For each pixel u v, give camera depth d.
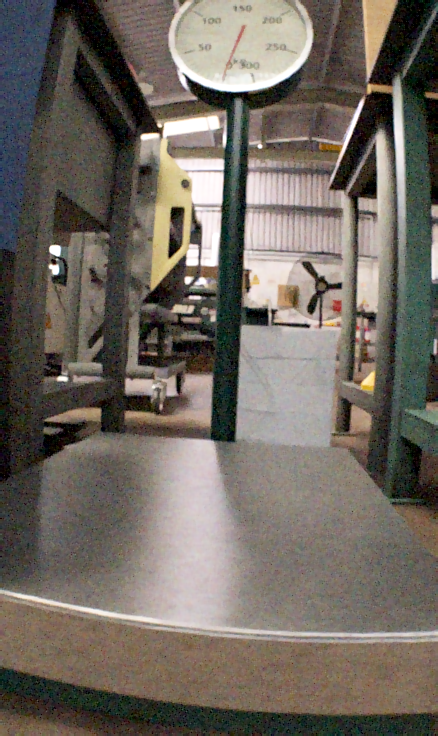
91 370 1.582
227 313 0.723
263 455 0.620
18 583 0.240
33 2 0.458
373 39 0.801
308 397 0.912
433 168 1.128
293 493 0.456
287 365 0.913
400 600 0.243
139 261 1.600
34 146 0.628
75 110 0.808
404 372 0.717
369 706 0.211
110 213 1.085
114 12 5.340
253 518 0.383
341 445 1.186
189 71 0.699
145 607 0.233
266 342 0.916
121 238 1.077
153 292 2.246
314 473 0.534
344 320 1.337
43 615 0.226
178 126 9.227
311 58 6.888
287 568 0.290
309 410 0.913
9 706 0.242
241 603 0.243
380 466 0.893
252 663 0.216
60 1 0.604
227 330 0.724
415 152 0.699
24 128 0.502
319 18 5.783
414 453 0.719
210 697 0.219
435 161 1.080
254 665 0.216
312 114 9.032
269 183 10.393
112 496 0.417
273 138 10.219
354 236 1.318
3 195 0.480
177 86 7.581
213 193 10.529
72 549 0.297
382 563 0.294
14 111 0.472
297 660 0.213
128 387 2.430
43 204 0.638
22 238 0.634
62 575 0.258
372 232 10.029
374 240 10.234
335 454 0.637
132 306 1.607
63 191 0.810
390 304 0.880
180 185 1.582
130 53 6.377
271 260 10.321
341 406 1.343
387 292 0.881
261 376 0.919
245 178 0.723
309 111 8.890
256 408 0.922
